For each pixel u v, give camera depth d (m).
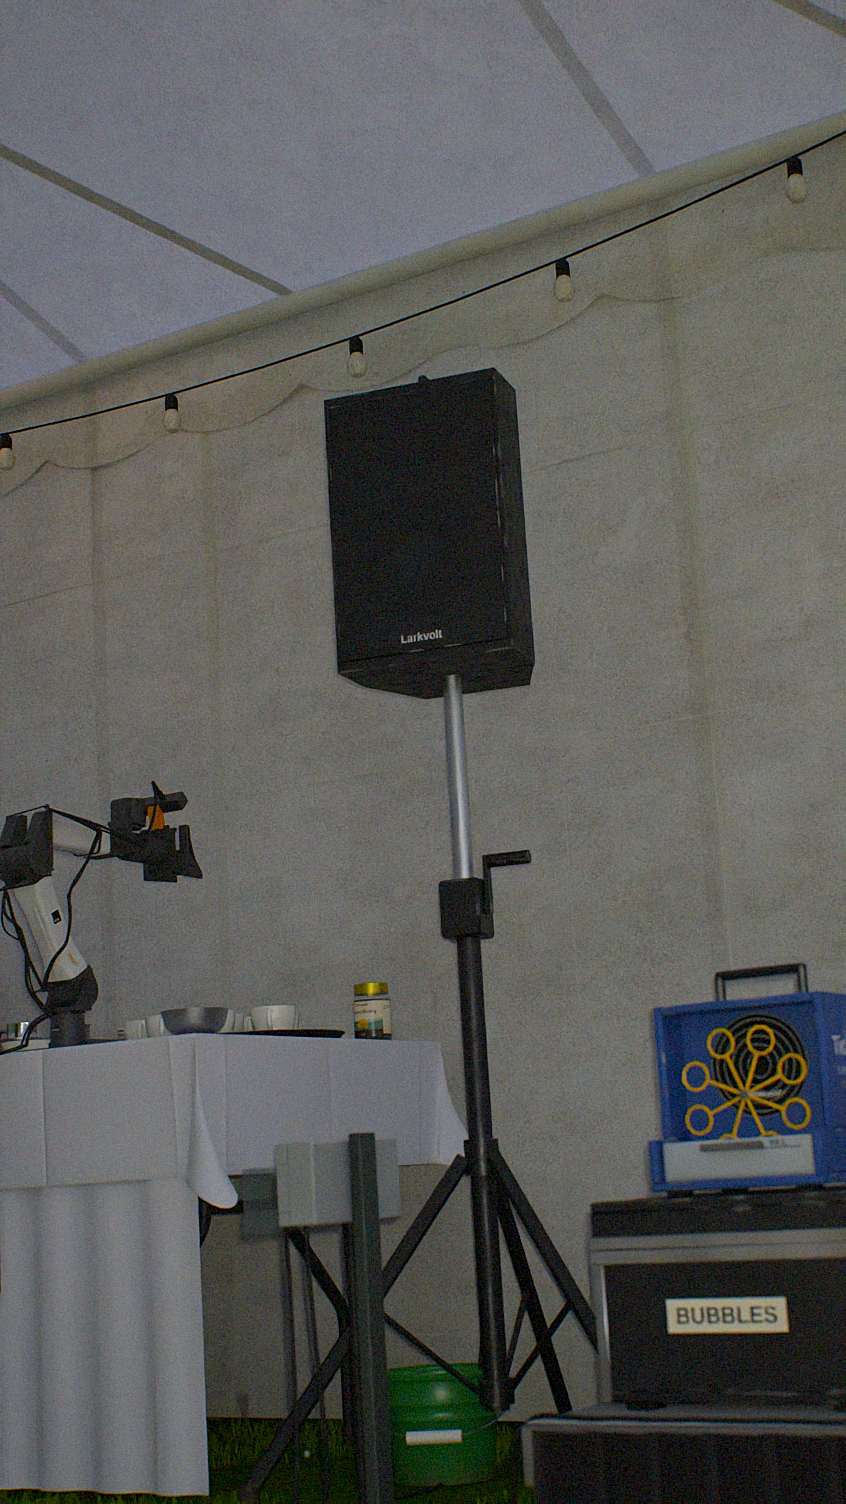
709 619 4.084
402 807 4.418
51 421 5.109
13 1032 4.310
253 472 4.750
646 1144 4.010
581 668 4.226
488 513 3.553
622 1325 2.647
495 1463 3.517
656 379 4.226
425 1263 4.233
